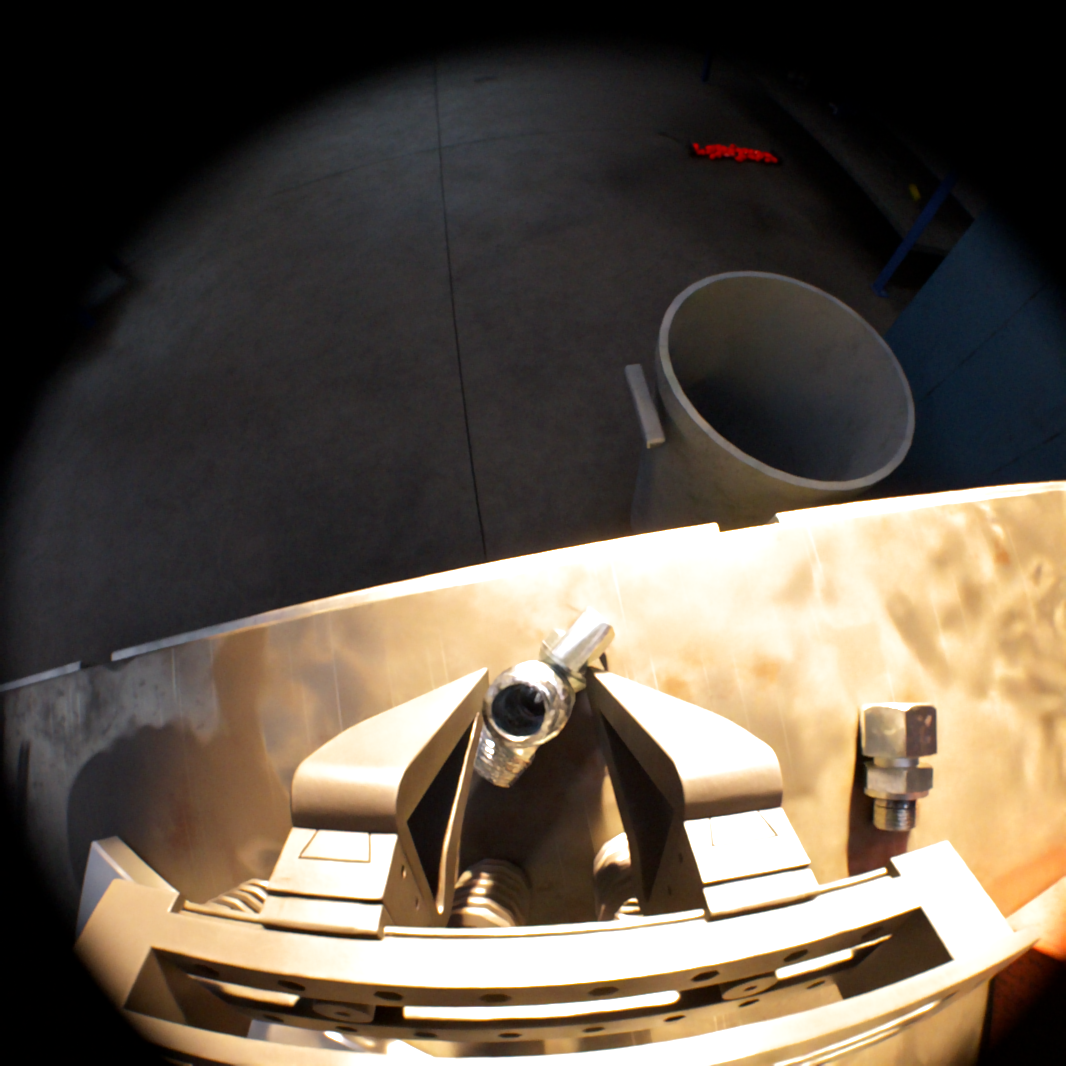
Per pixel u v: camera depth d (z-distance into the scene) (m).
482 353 1.204
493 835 0.163
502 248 1.293
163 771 0.163
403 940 0.053
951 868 0.058
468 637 0.176
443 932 0.055
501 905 0.129
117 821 0.157
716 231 1.333
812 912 0.055
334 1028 0.058
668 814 0.103
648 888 0.094
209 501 1.117
